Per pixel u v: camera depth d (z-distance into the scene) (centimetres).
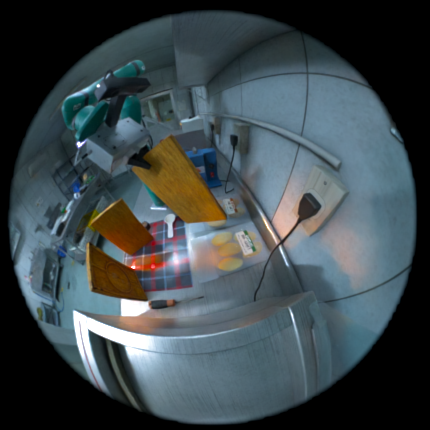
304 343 5.9
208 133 102.9
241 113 33.3
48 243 80.8
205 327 13.1
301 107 11.4
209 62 18.0
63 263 109.4
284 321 9.1
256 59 9.9
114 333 7.7
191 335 9.7
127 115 25.1
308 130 13.1
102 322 8.6
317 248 18.4
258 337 8.5
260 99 20.4
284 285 29.6
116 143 14.3
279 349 9.2
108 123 12.2
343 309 7.9
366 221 6.6
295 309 9.8
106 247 139.6
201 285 36.2
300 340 6.5
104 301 85.4
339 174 10.5
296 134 15.6
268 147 27.8
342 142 7.5
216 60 16.6
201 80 41.3
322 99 6.2
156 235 50.3
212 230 49.8
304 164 17.8
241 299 31.9
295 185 22.6
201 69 24.4
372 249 5.1
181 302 32.5
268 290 32.3
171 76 133.7
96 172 253.9
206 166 61.5
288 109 14.6
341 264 11.5
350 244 9.9
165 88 157.8
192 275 38.6
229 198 54.5
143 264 41.7
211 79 41.2
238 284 35.3
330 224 14.5
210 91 52.3
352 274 8.5
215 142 86.5
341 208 11.6
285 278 29.0
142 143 20.3
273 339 10.9
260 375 5.9
